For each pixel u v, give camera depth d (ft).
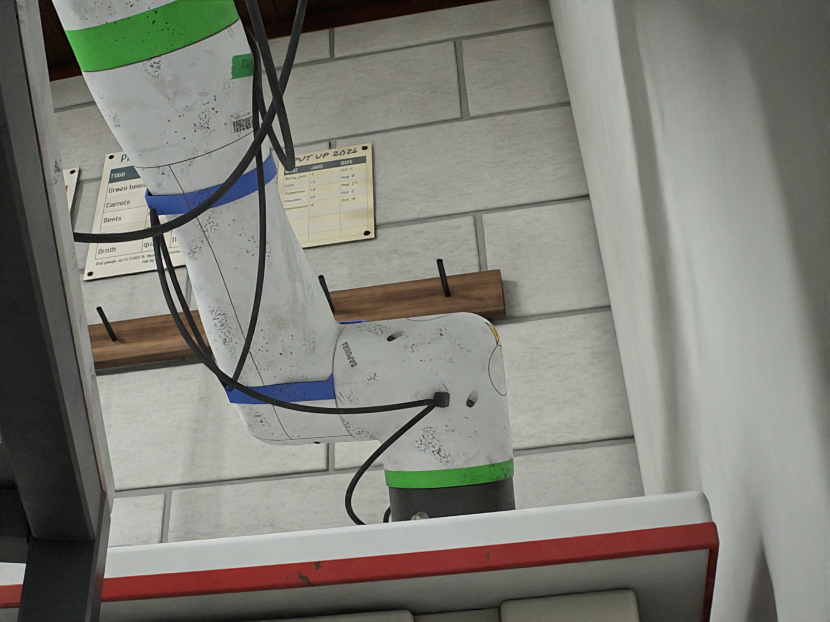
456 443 2.921
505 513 1.643
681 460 2.605
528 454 4.428
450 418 2.921
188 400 4.975
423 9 7.046
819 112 0.933
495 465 2.955
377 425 3.041
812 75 0.933
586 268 4.878
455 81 5.797
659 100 2.023
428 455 2.934
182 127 2.713
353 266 5.206
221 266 2.941
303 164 5.667
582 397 4.503
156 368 5.137
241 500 4.602
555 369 4.612
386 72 5.967
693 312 2.017
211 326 3.066
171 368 5.107
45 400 1.193
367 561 1.647
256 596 1.693
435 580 1.634
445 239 5.172
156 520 4.649
